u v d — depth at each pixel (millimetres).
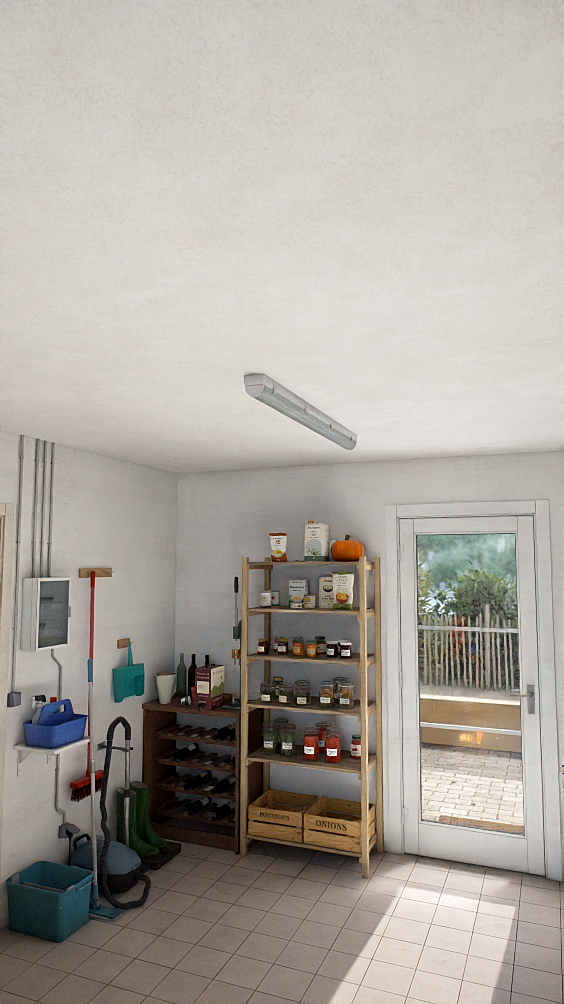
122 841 4057
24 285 1625
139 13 821
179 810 4749
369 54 887
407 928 3297
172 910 3466
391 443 3755
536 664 3943
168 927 3304
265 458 4294
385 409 2927
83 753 3901
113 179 1176
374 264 1509
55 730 3346
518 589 4020
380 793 4184
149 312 1798
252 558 4701
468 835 4005
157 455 4179
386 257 1474
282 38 860
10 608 3393
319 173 1157
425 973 2935
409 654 4229
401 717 4211
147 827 4177
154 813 4510
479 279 1588
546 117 1011
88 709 3874
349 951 3101
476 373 2372
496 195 1226
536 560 3988
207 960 3030
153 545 4661
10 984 2856
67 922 3208
